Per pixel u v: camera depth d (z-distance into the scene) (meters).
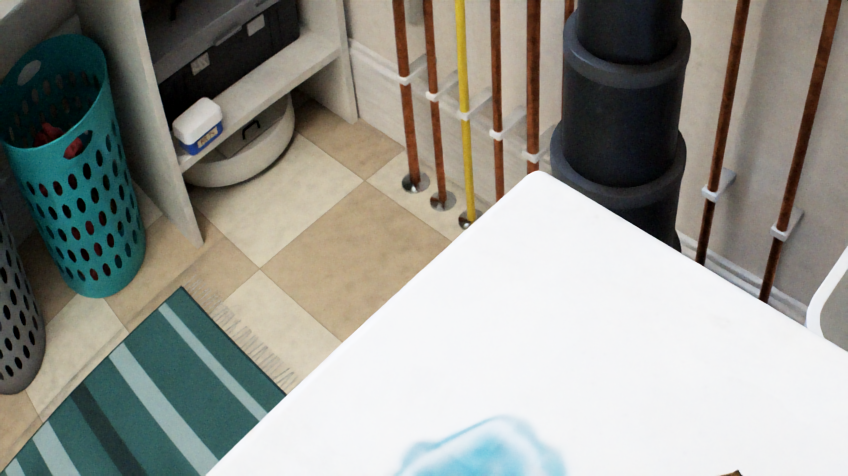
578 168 0.907
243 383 1.456
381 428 0.349
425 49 1.698
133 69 1.391
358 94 1.906
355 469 0.335
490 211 0.437
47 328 1.457
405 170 1.855
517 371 0.375
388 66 1.785
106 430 1.332
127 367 1.433
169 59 1.503
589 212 0.440
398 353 0.375
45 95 1.486
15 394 1.330
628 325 0.397
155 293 1.565
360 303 1.613
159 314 1.526
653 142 0.877
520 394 0.367
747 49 1.250
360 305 1.610
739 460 0.355
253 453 0.332
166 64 1.502
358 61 1.826
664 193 0.918
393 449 0.343
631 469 0.349
